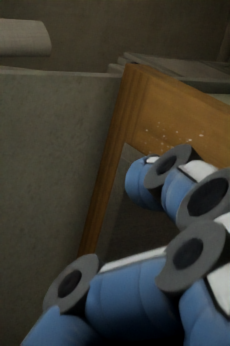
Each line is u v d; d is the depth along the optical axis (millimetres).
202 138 638
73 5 1203
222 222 107
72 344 103
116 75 742
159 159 159
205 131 634
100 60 1335
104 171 787
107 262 809
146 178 156
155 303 92
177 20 1444
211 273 84
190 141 653
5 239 739
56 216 785
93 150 771
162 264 94
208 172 133
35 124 679
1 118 641
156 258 96
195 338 76
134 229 811
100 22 1277
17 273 788
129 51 1384
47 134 700
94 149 771
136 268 98
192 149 149
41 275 826
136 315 96
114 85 737
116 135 759
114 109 757
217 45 1606
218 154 622
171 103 672
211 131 627
